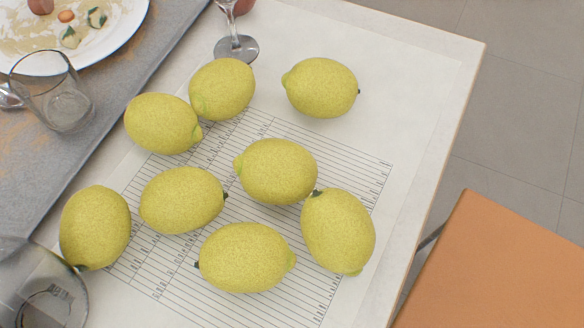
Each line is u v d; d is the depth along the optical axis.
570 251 0.736
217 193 0.444
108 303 0.445
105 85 0.586
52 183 0.512
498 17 1.674
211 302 0.443
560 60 1.555
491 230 0.761
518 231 0.758
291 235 0.476
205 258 0.399
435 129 0.539
